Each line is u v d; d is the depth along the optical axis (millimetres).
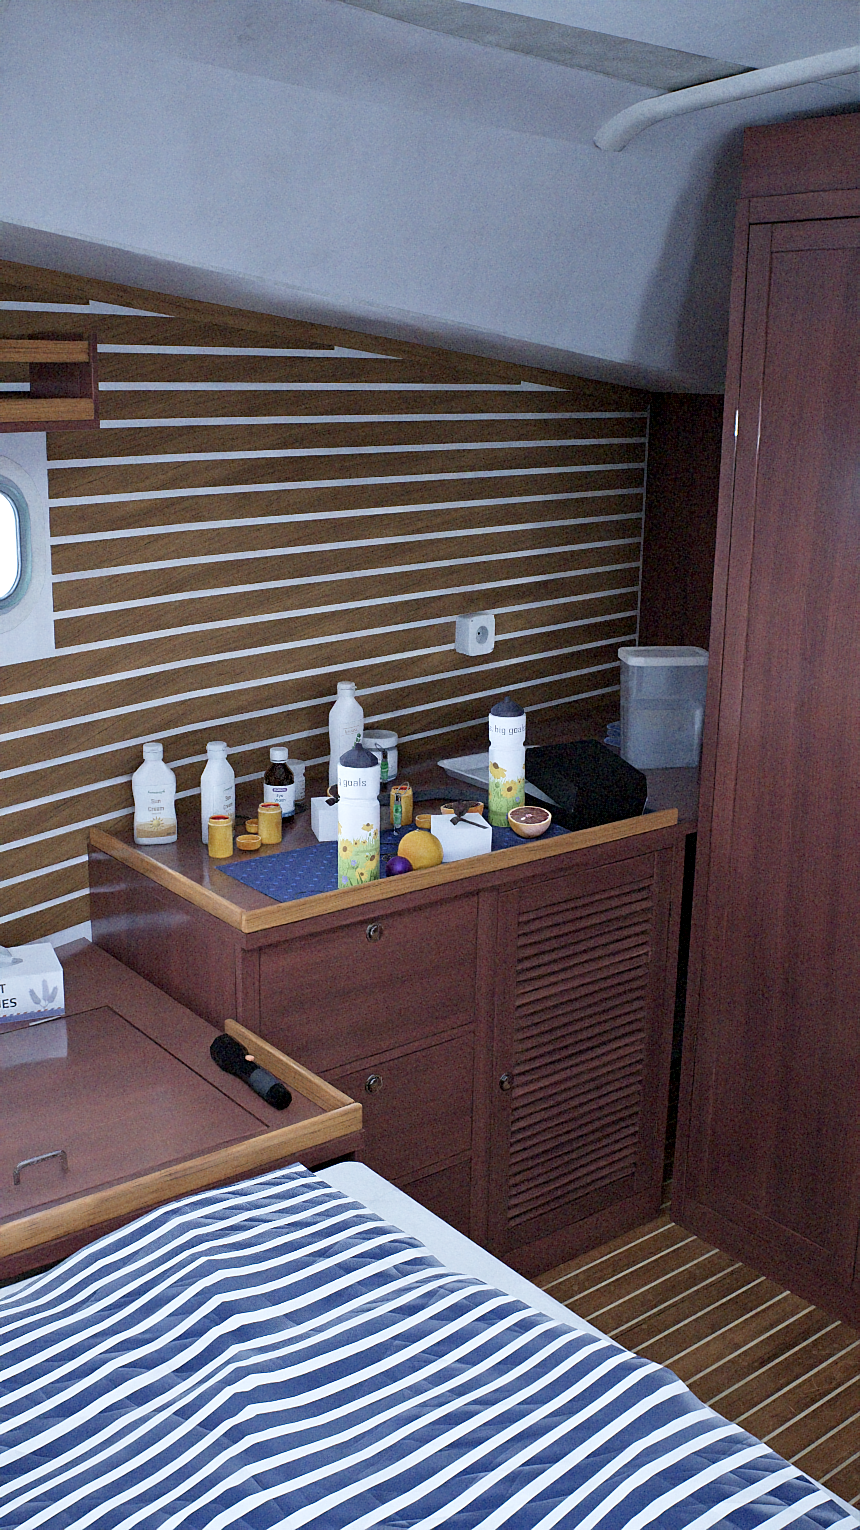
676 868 2593
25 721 2249
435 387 2848
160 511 2404
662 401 3359
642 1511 1103
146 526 2385
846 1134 2405
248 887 2202
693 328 2790
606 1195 2666
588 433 3230
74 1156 1743
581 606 3327
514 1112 2470
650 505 3435
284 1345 1324
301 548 2665
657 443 3390
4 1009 2089
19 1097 1881
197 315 2385
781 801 2423
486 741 3096
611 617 3429
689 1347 2401
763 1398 2278
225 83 1780
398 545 2847
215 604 2535
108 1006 2161
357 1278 1436
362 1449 1191
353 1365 1307
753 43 1869
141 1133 1800
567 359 2776
